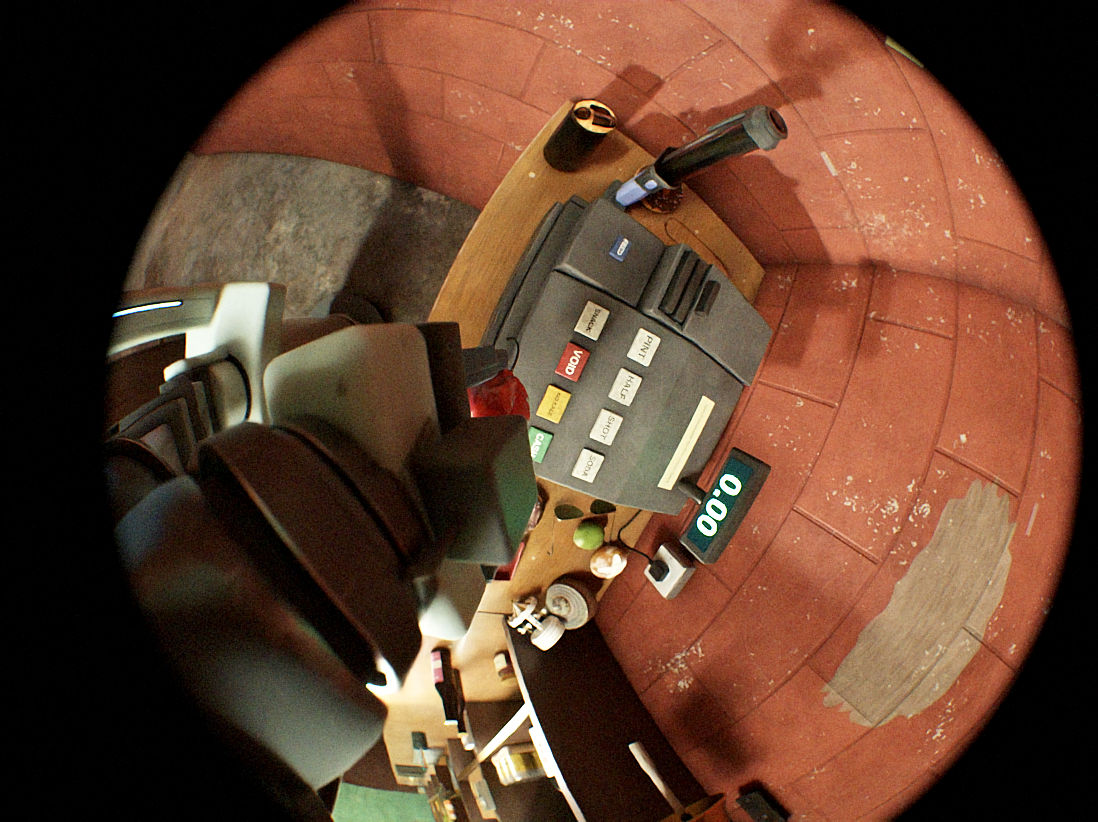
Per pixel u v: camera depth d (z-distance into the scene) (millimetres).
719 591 511
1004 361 119
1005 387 121
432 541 66
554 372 351
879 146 131
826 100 124
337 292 883
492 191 821
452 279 381
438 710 731
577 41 175
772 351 572
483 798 379
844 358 422
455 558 69
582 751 354
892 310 334
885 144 119
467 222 1025
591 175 395
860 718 169
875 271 364
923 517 240
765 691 336
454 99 340
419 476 61
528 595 665
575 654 622
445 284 380
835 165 227
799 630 348
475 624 632
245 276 579
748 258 589
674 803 198
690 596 562
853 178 224
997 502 120
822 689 257
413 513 56
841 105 114
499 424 81
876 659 211
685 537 394
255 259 581
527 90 314
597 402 368
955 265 175
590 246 305
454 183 803
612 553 667
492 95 332
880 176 178
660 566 562
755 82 164
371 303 948
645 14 98
